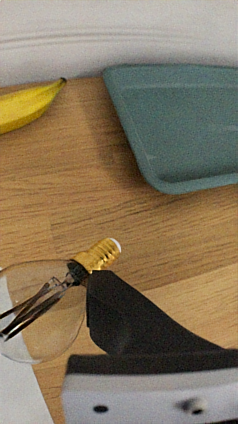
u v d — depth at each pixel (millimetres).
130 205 263
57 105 304
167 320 81
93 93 321
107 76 295
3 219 238
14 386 181
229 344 219
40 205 249
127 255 242
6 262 223
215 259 252
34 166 266
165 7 266
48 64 303
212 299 235
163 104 325
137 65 312
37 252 231
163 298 230
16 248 229
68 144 283
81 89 321
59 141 283
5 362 188
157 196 272
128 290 101
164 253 247
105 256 136
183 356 52
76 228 245
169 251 249
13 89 307
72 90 318
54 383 188
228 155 306
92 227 248
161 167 282
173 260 246
